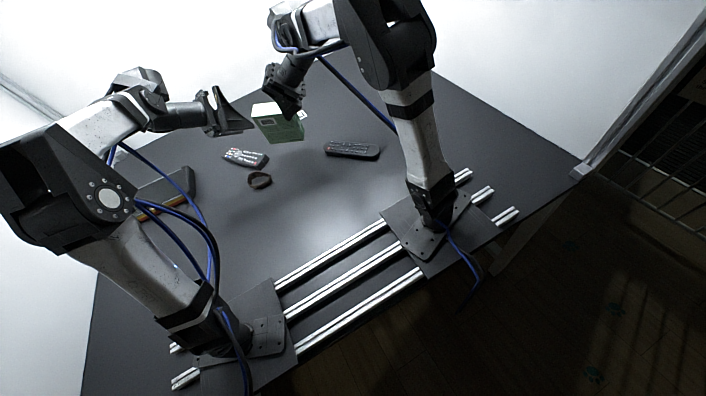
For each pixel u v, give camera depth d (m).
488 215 0.596
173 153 1.014
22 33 0.735
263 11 0.973
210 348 0.458
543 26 0.548
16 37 0.735
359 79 1.028
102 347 0.615
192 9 0.874
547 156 0.651
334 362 1.228
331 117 0.928
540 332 1.125
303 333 0.537
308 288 0.590
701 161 1.386
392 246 0.582
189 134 1.067
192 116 0.558
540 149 0.667
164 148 1.048
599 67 0.497
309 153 0.845
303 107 1.001
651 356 1.007
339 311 0.547
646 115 0.464
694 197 1.297
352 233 0.645
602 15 0.453
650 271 1.163
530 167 0.643
